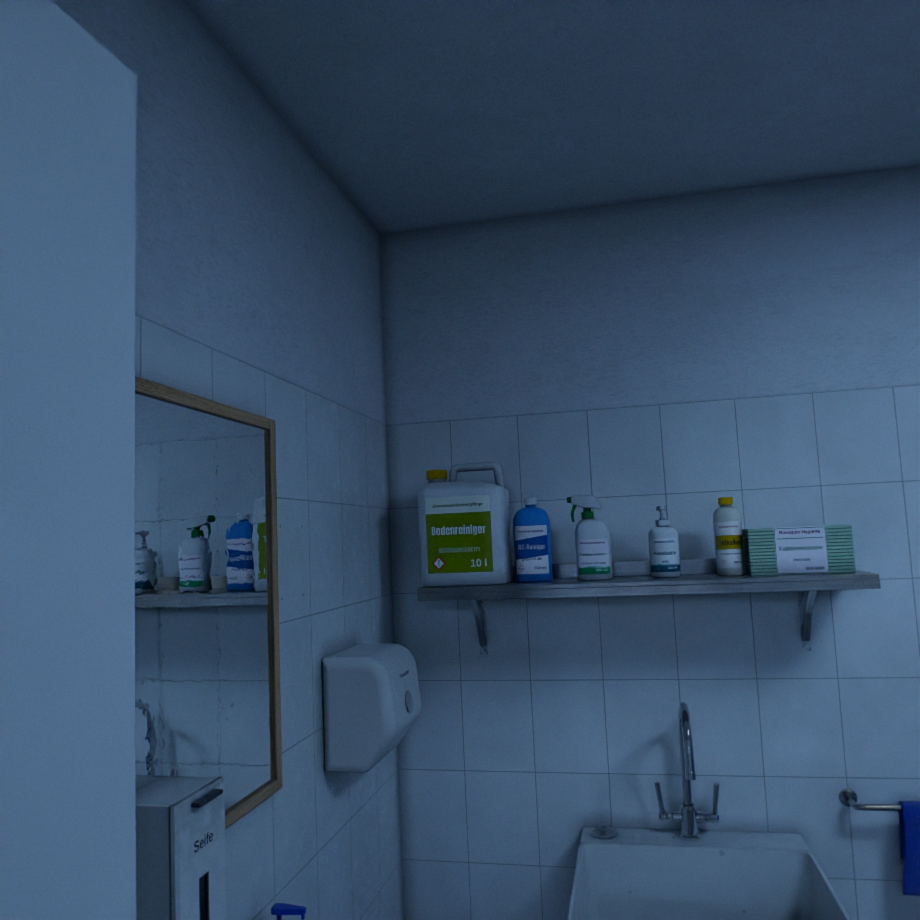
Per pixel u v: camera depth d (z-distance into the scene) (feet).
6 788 1.523
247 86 4.997
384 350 7.592
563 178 6.654
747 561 6.245
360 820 6.114
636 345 7.057
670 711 6.685
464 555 6.474
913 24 4.740
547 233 7.341
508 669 7.026
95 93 1.922
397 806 7.058
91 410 1.837
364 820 6.202
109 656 1.839
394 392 7.528
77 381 1.797
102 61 1.955
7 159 1.633
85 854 1.715
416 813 7.085
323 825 5.403
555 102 5.471
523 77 5.154
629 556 6.885
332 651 5.779
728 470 6.769
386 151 6.062
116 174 1.983
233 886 4.172
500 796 6.934
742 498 6.721
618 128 5.860
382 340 7.578
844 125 5.938
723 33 4.769
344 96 5.285
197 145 4.329
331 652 5.759
